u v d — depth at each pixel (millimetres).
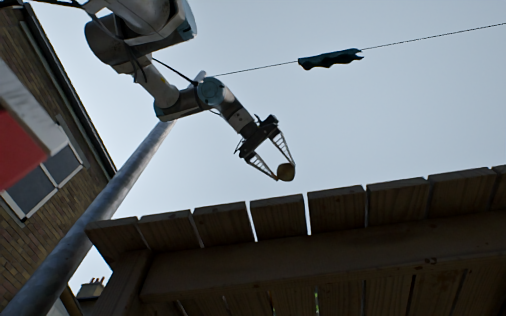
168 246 379
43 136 122
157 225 358
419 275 416
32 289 309
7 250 3402
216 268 343
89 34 420
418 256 308
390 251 320
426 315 473
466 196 336
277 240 365
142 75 508
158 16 373
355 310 464
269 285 318
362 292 458
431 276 417
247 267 336
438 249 312
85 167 4988
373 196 335
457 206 345
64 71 4735
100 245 377
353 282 424
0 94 110
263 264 336
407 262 304
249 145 690
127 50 428
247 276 325
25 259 3609
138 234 368
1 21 3802
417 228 342
